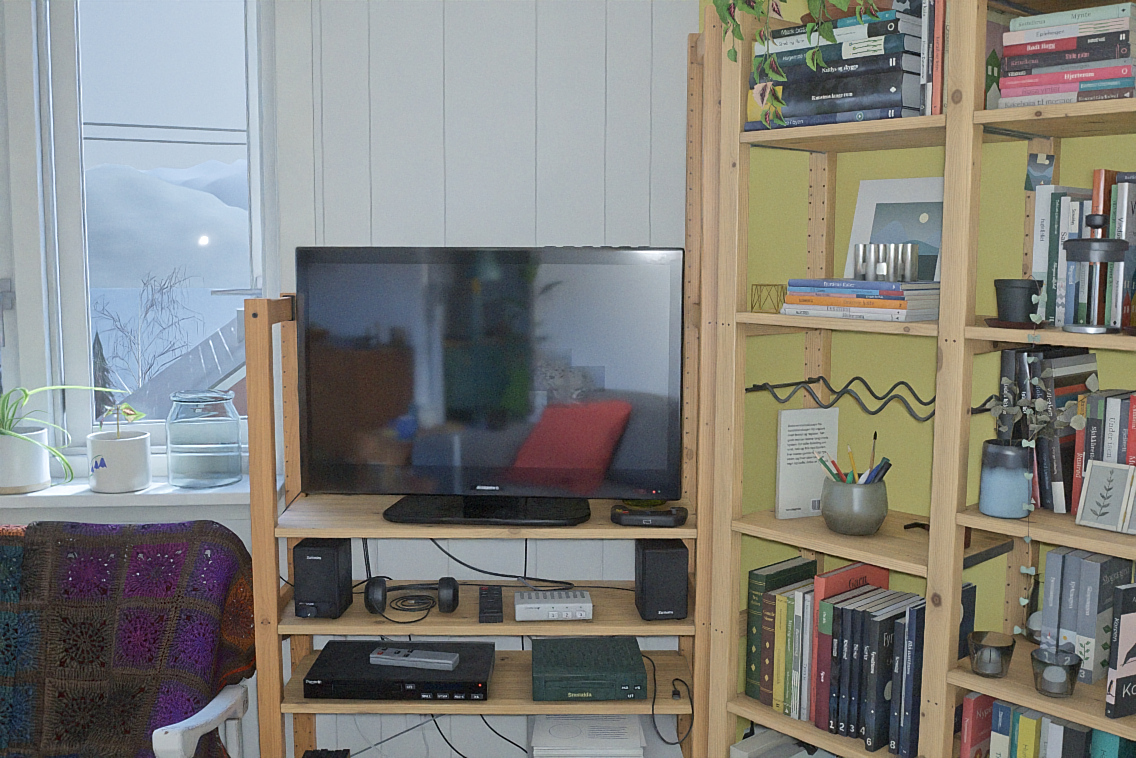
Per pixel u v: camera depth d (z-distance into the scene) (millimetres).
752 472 2406
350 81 2352
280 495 2368
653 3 2405
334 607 2138
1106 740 1615
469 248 2121
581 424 2145
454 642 2359
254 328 2051
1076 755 1631
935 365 2055
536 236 2438
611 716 2250
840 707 1934
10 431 2248
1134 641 1541
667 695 2194
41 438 2312
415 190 2395
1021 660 1772
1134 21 1510
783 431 2031
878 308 1799
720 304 2024
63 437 2485
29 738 1987
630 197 2450
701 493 2096
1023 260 1859
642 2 2402
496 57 2381
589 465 2154
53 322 2440
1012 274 1928
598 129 2424
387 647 2323
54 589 2111
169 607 2125
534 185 2423
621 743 2126
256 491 2088
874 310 1804
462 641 2365
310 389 2174
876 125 1752
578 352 2129
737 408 2027
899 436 2125
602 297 2113
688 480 2364
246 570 2241
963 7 1623
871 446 2174
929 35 1679
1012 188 1916
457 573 2506
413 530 2100
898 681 1845
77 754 1993
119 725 2024
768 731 2170
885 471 1922
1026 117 1566
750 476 2411
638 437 2140
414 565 2492
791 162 2266
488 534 2102
